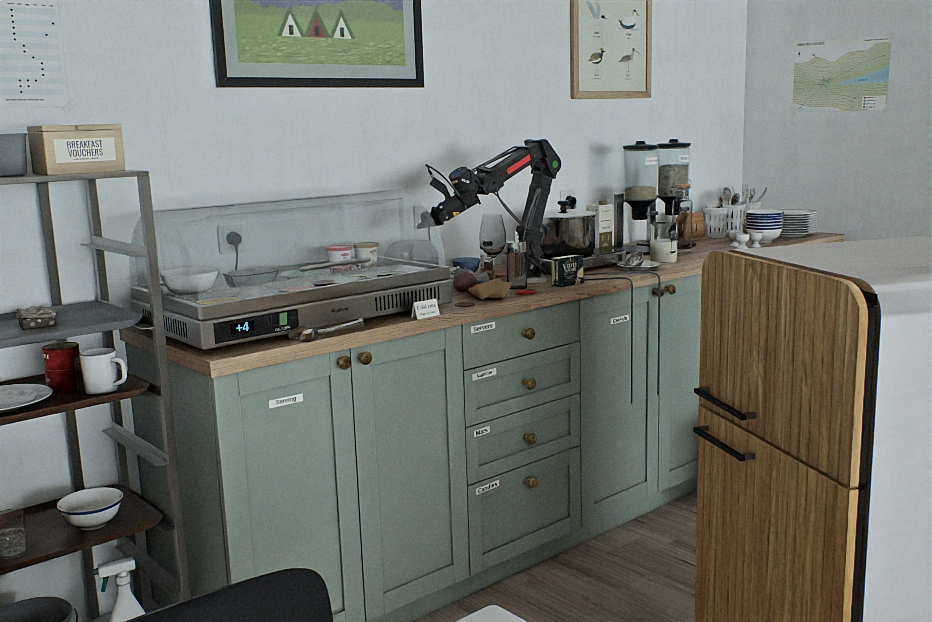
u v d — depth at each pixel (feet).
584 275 9.911
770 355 6.111
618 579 9.363
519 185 10.980
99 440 8.079
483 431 8.692
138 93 7.903
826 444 5.605
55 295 7.606
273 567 7.397
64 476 7.921
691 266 10.395
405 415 8.082
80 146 6.622
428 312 8.028
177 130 8.169
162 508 8.022
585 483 9.780
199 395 7.034
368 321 7.918
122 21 7.737
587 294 9.303
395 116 9.679
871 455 5.433
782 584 6.198
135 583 8.340
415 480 8.256
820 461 5.675
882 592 5.631
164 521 7.414
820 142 12.962
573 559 9.821
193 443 7.269
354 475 7.771
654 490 10.610
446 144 10.174
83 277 7.805
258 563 7.300
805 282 5.683
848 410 5.374
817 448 5.700
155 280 6.914
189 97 8.201
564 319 9.225
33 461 7.736
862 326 5.233
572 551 10.004
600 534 10.392
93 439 8.043
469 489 8.674
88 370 7.033
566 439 9.487
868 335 5.278
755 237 11.513
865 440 5.410
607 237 11.206
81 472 7.940
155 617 3.719
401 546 8.251
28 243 7.484
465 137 10.338
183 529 7.332
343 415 7.616
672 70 12.569
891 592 5.649
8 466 7.611
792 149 13.300
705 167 13.352
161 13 7.941
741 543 6.669
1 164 6.358
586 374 9.557
